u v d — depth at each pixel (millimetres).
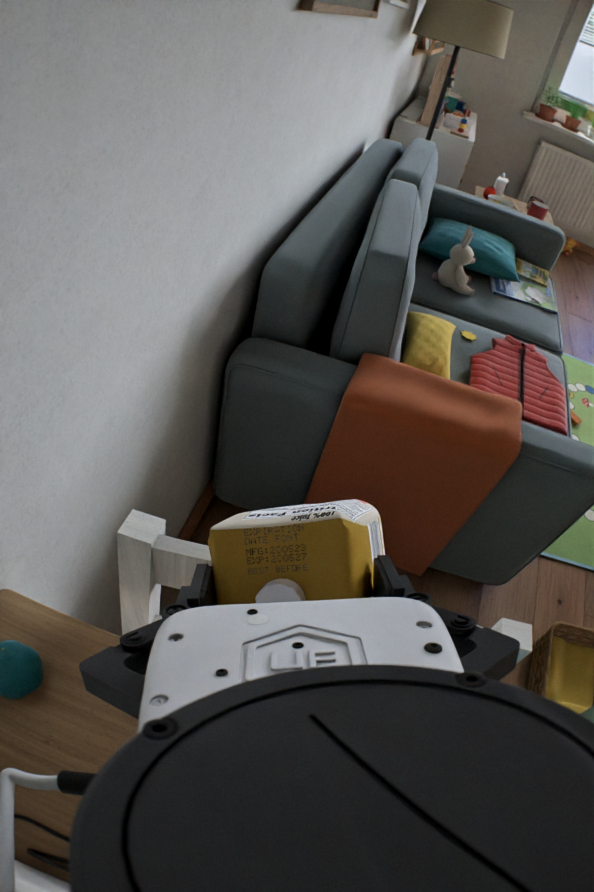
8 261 384
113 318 610
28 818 388
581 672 1303
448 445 1041
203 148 624
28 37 257
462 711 59
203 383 1100
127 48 362
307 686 65
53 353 514
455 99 2537
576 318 2639
